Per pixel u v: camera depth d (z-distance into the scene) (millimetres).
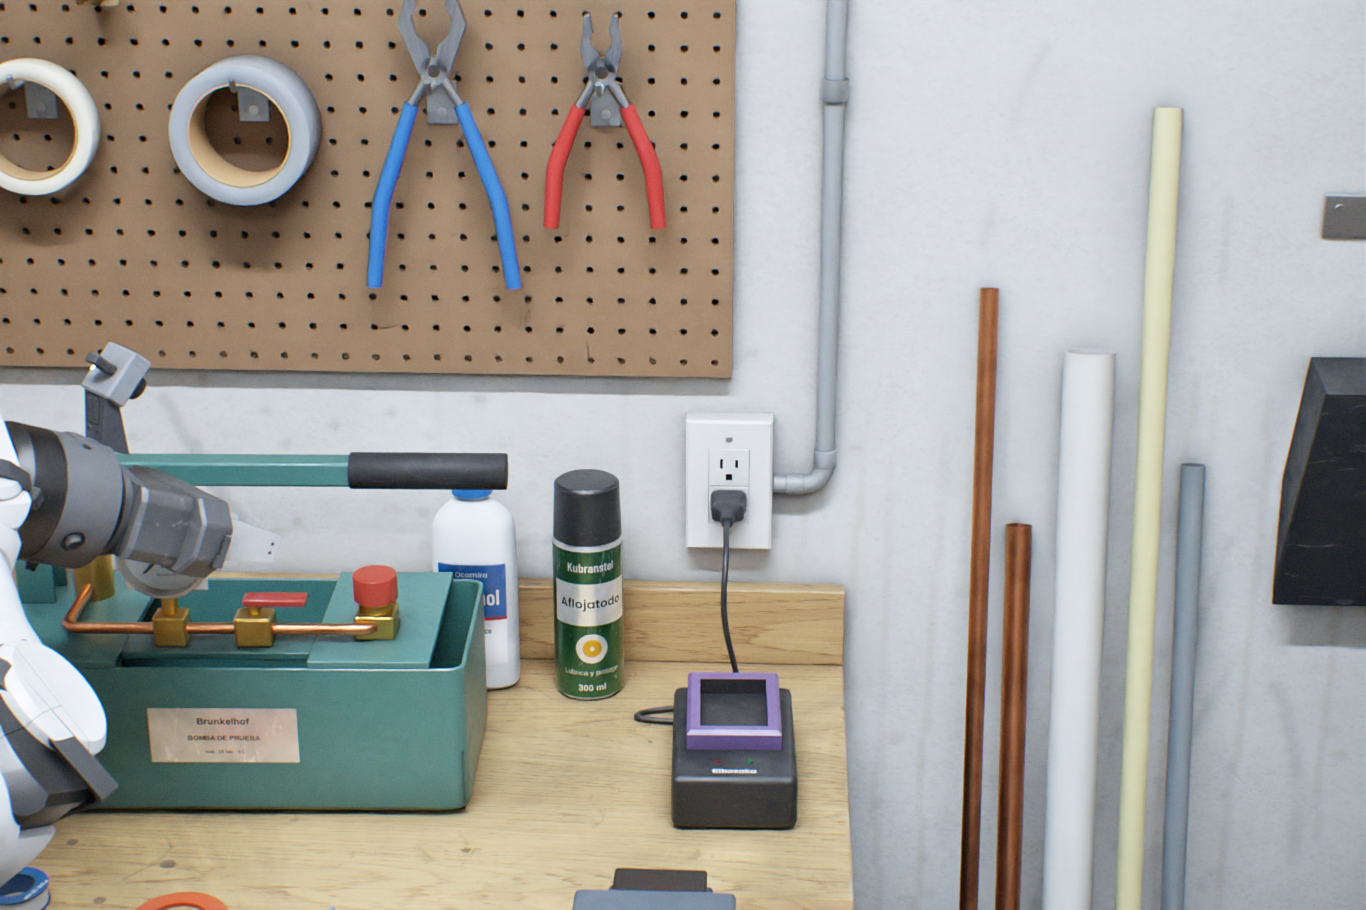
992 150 1748
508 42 1719
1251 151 1739
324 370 1825
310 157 1718
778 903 1553
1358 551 1812
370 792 1653
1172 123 1710
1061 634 1811
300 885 1574
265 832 1641
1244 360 1802
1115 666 1907
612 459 1859
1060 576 1806
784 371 1824
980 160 1752
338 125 1750
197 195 1776
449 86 1700
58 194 1781
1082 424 1774
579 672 1825
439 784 1650
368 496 1882
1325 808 1948
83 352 1830
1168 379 1811
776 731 1661
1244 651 1896
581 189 1759
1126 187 1754
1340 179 1744
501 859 1606
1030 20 1710
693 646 1895
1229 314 1788
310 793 1654
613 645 1825
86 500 1428
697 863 1601
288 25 1723
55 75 1704
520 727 1792
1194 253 1771
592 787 1703
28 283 1810
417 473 1668
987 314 1778
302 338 1816
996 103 1735
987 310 1777
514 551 1818
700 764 1644
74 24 1730
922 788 1960
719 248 1771
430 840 1631
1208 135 1736
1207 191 1752
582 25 1712
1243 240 1765
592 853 1614
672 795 1634
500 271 1787
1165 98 1727
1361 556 1814
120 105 1752
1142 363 1754
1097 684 1818
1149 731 1810
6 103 1756
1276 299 1782
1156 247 1730
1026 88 1729
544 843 1627
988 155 1750
